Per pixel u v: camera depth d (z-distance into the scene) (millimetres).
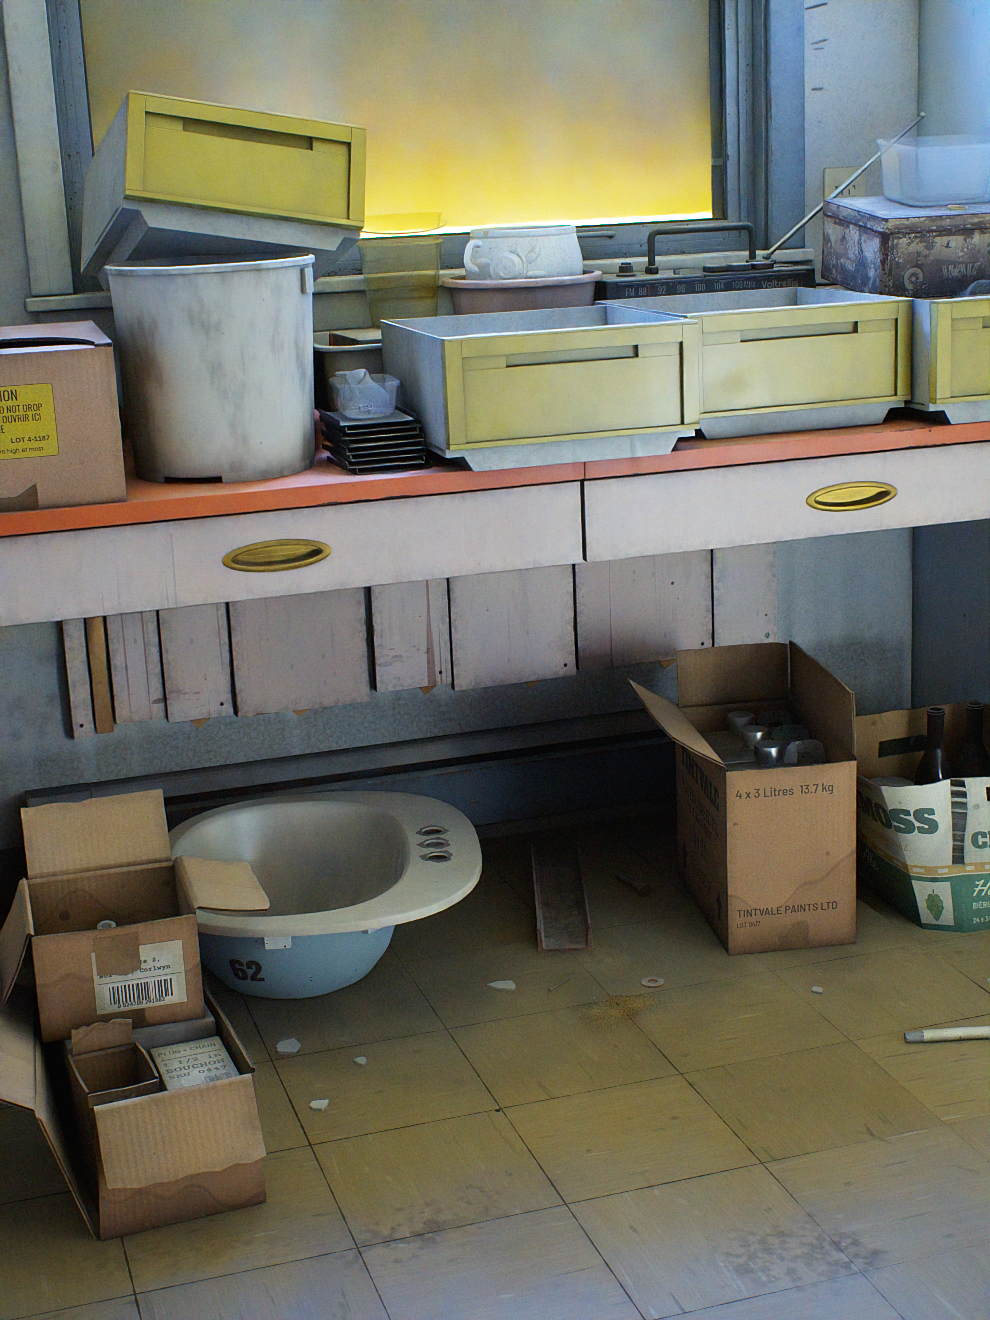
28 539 2226
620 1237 1979
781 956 2642
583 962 2652
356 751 3019
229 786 2931
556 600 3065
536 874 2935
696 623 3149
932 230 2672
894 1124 2179
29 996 2219
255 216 2450
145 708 2903
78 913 2283
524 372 2321
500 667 3063
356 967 2450
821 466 2513
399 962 2680
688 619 3143
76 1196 2001
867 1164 2097
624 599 3100
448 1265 1943
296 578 2334
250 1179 2062
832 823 2620
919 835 2637
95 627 2851
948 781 2609
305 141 2482
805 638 3241
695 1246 1956
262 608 2922
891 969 2584
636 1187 2072
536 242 2674
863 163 3073
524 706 3114
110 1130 1975
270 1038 2465
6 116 2670
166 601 2292
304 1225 2028
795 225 3045
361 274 2905
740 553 3143
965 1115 2192
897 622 3288
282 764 2971
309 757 2999
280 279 2319
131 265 2448
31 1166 2174
